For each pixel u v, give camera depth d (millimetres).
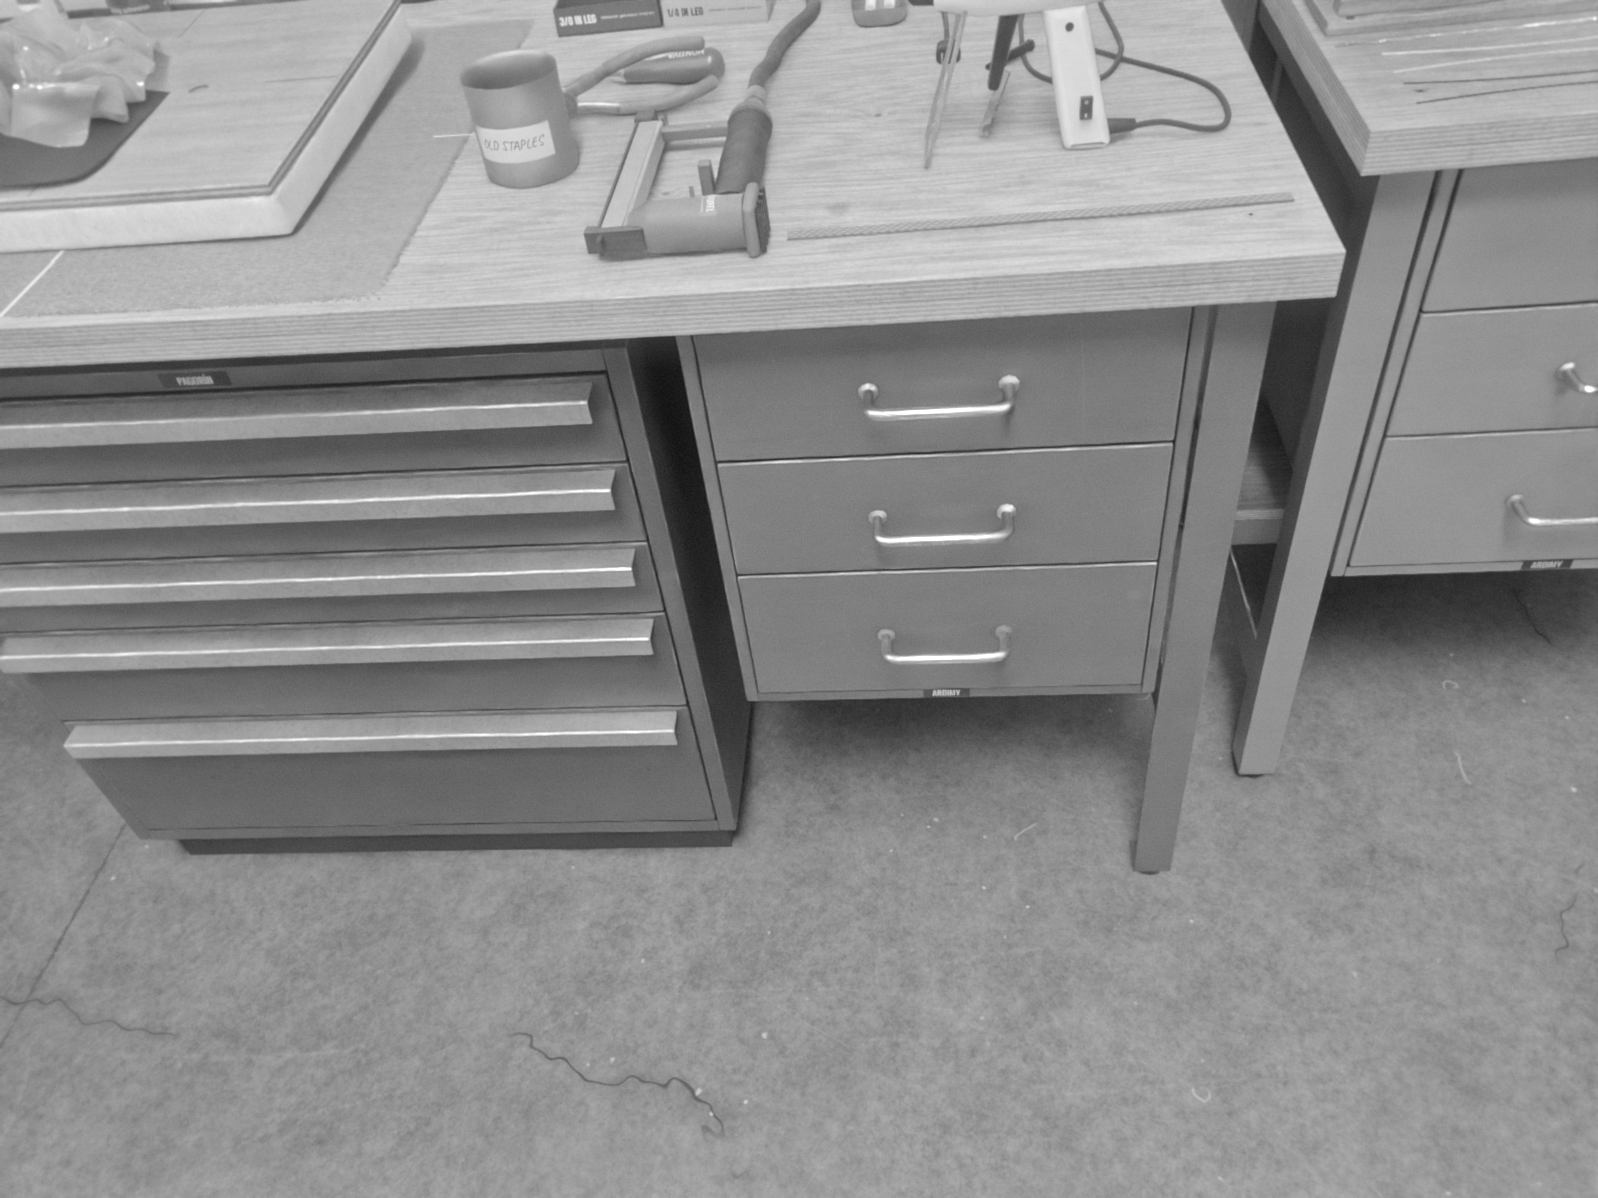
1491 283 1139
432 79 1353
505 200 1127
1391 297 1157
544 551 1259
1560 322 1162
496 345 1107
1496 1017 1401
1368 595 1878
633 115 1236
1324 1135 1327
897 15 1328
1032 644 1282
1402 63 1095
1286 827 1600
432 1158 1401
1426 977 1441
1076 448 1107
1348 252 1161
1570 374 1184
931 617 1263
